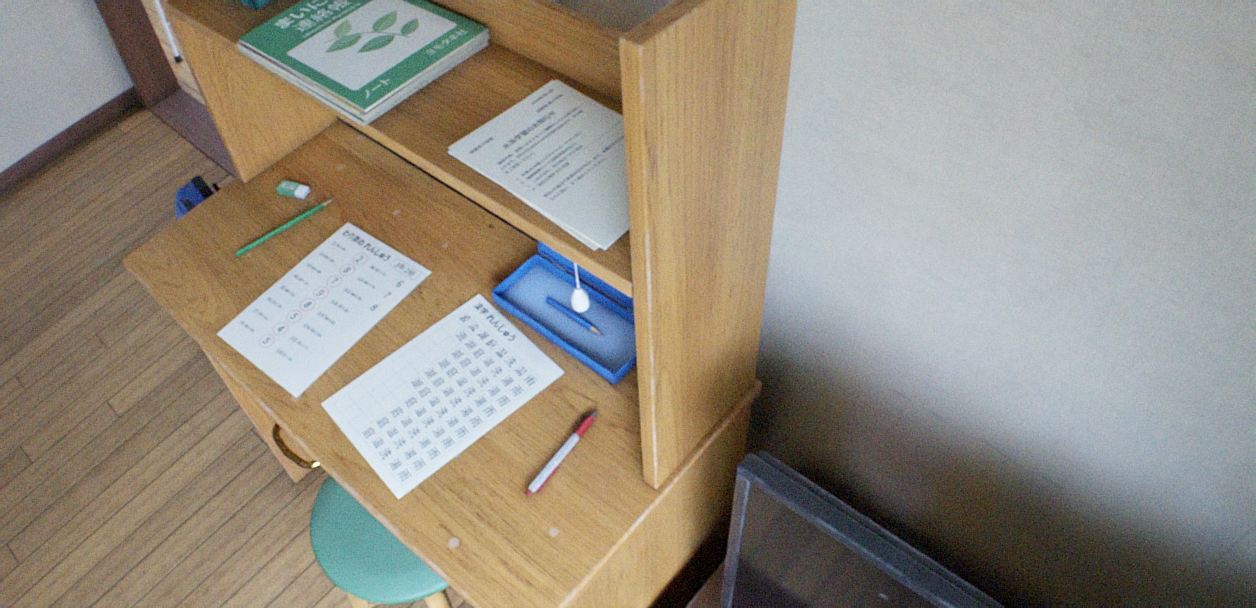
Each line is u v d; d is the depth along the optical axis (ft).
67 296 7.098
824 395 3.838
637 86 1.832
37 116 8.013
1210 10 1.774
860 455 3.951
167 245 4.115
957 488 3.610
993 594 3.782
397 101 2.929
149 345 6.725
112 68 8.461
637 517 3.164
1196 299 2.273
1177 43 1.879
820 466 4.250
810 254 3.301
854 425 3.830
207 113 8.668
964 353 3.072
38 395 6.420
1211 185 2.039
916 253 2.925
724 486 3.994
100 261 7.357
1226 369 2.336
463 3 3.117
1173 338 2.407
